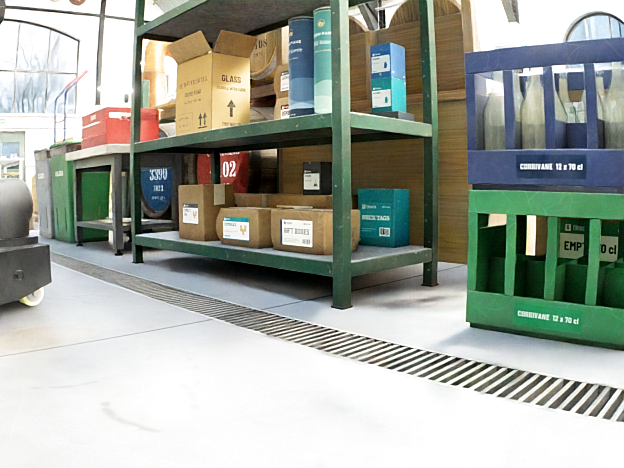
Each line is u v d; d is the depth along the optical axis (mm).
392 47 1617
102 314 1317
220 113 2004
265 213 1709
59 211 3136
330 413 745
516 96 1325
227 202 1971
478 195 1144
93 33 17053
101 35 17104
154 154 2590
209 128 1990
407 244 1749
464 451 609
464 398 779
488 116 1213
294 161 2273
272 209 1728
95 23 17053
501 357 962
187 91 2089
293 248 1599
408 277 1863
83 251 2648
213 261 2293
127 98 2792
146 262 2261
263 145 2250
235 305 1452
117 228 2469
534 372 867
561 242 1363
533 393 782
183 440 650
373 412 745
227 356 1008
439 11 1803
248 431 685
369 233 1749
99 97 17336
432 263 1678
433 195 1659
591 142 950
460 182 1720
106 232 3178
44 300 1458
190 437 660
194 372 914
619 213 922
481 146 1192
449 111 1726
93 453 593
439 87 1884
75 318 1265
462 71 1798
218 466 586
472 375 899
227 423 708
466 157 1696
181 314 1340
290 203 1848
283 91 1881
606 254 1263
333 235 1399
